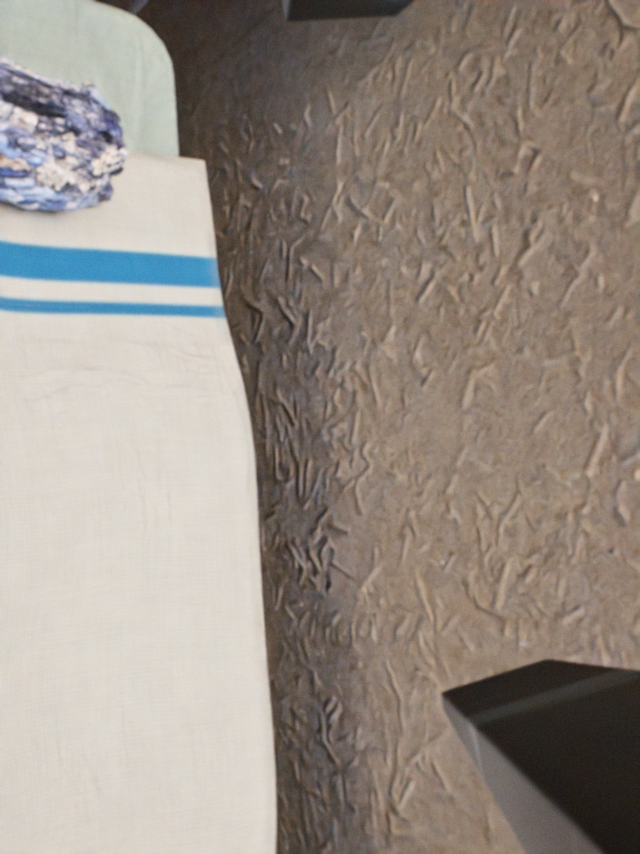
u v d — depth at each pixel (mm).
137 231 458
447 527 425
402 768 441
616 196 363
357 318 479
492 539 404
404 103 457
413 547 441
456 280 426
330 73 503
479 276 416
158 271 461
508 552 397
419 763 433
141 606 425
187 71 622
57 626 403
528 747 67
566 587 374
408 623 442
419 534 438
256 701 450
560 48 386
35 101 382
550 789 60
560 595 376
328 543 490
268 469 534
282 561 520
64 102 391
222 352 473
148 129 474
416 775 434
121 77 470
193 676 433
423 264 443
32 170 402
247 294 557
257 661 454
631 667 350
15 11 444
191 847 417
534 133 395
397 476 451
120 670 415
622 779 60
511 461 398
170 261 466
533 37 397
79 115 394
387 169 465
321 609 492
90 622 411
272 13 548
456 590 419
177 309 463
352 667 472
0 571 393
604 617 360
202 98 606
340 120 495
